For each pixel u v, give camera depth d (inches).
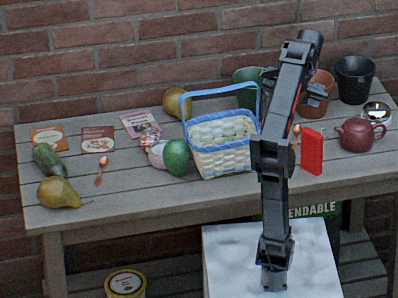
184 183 113.29
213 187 112.90
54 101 121.75
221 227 112.84
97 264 134.72
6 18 115.30
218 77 126.48
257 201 114.39
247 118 116.85
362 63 127.78
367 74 127.73
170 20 120.92
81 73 121.09
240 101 123.03
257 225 113.31
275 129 96.03
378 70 132.47
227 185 113.26
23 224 128.58
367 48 130.45
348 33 128.52
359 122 118.54
